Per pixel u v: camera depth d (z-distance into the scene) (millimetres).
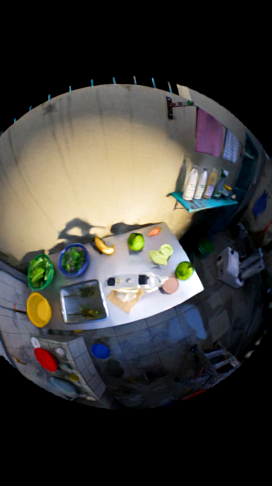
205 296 1082
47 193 396
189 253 1363
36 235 565
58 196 438
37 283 510
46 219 511
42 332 755
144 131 280
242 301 816
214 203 562
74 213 560
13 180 229
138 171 463
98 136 268
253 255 699
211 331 754
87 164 365
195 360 528
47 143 200
